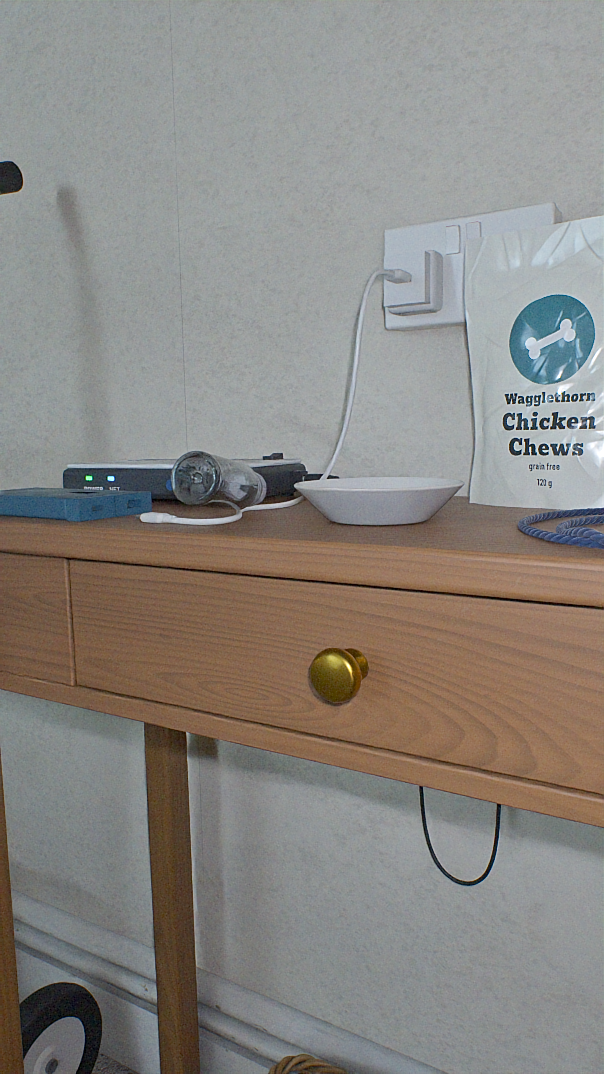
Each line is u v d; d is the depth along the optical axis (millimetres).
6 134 941
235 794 882
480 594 368
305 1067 804
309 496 475
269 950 884
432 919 770
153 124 827
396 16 680
